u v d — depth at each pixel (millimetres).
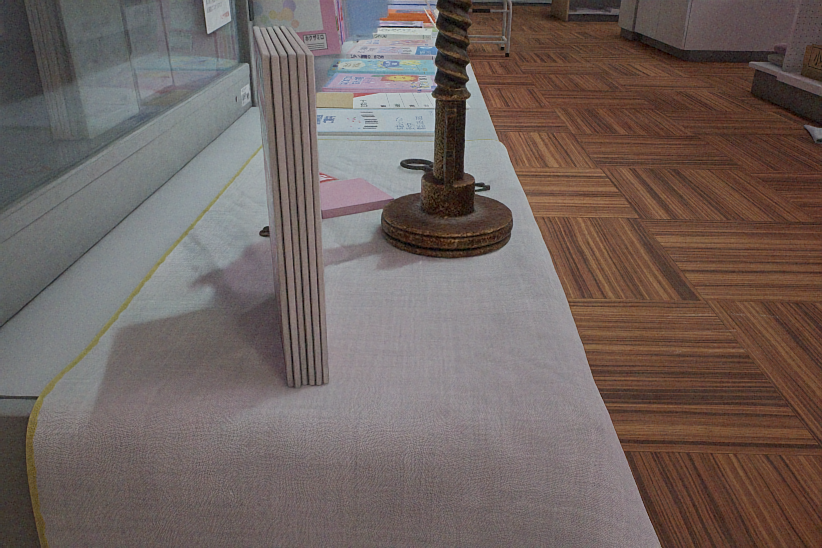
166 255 559
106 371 400
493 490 357
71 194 534
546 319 460
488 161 806
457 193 571
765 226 1688
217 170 779
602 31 5868
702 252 1536
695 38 4204
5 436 376
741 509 825
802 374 1093
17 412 371
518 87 3387
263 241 588
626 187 1957
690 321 1246
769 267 1466
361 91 1213
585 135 2510
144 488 364
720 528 797
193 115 815
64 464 364
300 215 349
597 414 370
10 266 459
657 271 1441
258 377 399
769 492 852
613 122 2709
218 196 694
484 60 4217
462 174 580
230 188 717
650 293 1347
